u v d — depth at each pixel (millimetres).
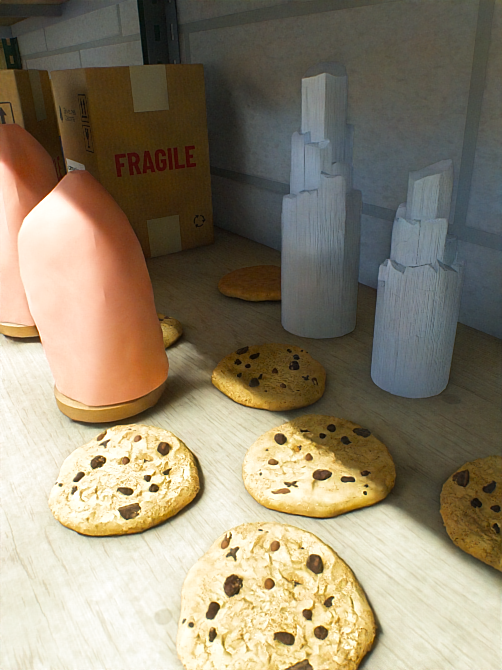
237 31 675
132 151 640
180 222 709
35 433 367
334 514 286
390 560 263
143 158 651
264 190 722
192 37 766
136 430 348
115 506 288
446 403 383
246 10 649
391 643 225
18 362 459
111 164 632
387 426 362
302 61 594
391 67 498
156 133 648
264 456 320
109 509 287
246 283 571
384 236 565
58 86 675
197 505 302
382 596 245
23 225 326
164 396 404
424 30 458
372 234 579
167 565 265
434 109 473
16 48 1549
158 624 236
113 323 329
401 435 352
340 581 242
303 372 408
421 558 264
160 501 290
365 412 377
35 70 559
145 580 258
